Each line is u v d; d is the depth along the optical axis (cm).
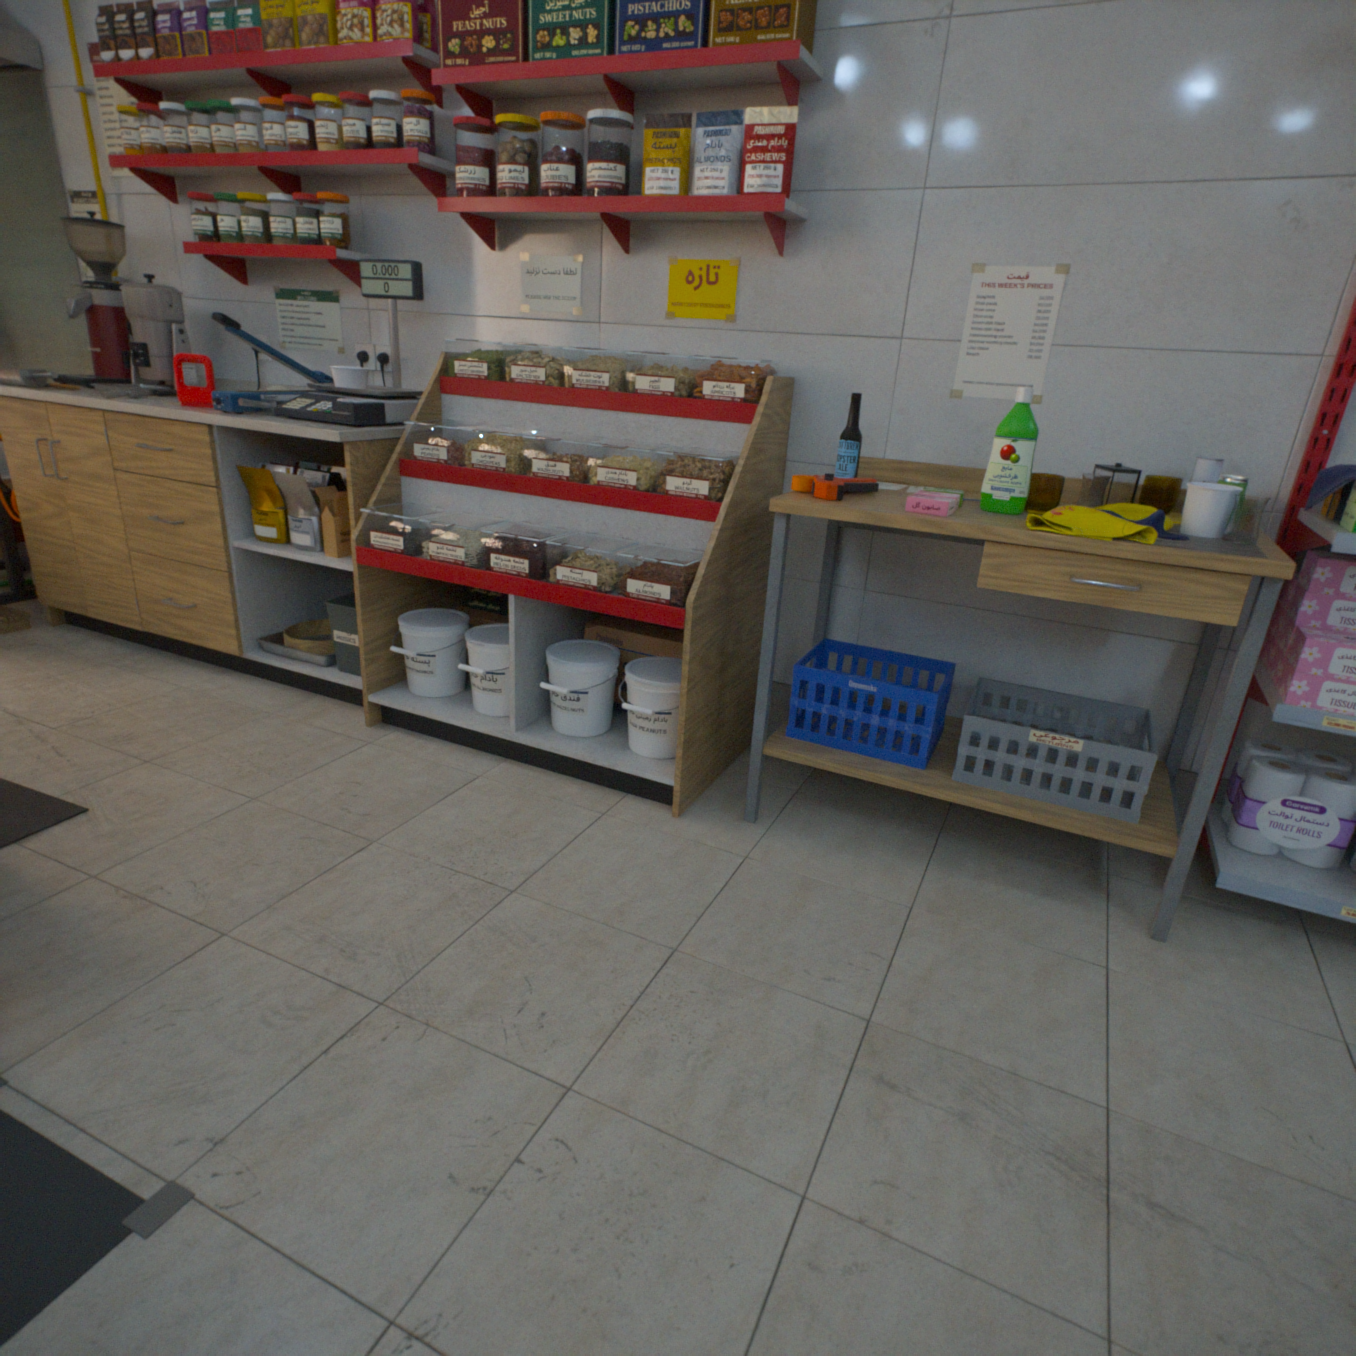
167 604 296.3
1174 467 205.4
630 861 204.9
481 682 249.2
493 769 244.8
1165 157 189.2
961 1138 137.3
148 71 276.3
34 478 306.3
